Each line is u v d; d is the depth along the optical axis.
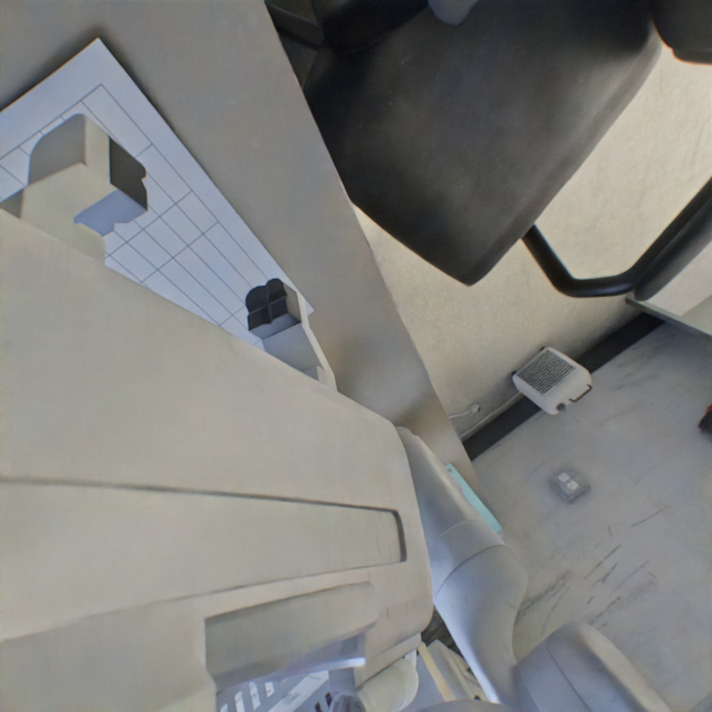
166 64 0.269
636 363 2.108
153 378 0.078
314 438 0.122
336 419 0.140
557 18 0.696
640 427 1.941
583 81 0.772
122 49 0.259
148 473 0.071
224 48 0.277
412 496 0.178
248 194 0.325
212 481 0.082
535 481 1.960
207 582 0.077
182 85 0.277
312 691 0.874
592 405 2.064
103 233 0.114
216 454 0.086
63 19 0.245
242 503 0.091
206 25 0.269
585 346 2.194
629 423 1.965
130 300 0.080
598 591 1.677
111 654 0.056
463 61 0.660
